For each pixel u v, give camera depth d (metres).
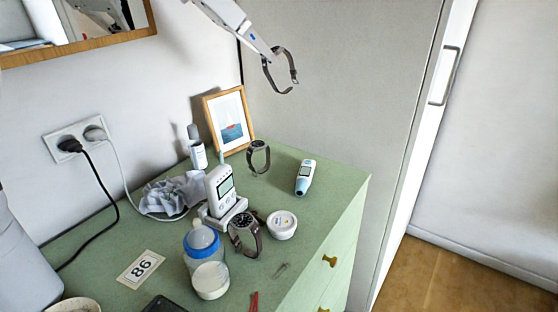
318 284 0.688
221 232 0.633
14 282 0.435
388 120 0.759
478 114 1.182
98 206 0.702
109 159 0.689
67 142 0.587
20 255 0.436
